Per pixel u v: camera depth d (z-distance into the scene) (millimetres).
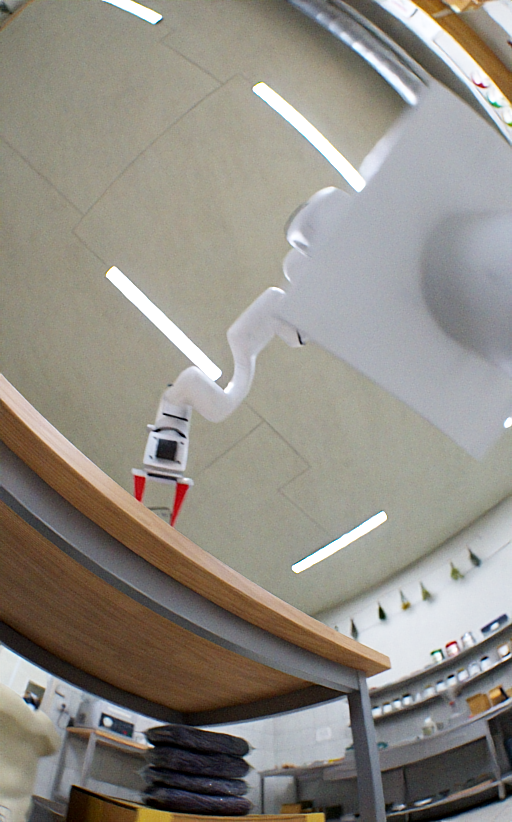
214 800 306
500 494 3467
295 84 1838
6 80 1551
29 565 529
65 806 343
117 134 2004
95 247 2419
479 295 143
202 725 804
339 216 192
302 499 3438
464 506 3523
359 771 440
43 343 2758
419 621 3221
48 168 2078
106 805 219
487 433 257
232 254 2472
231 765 385
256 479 3335
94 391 2960
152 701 839
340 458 3226
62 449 431
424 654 2851
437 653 2623
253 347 772
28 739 210
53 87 1704
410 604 3470
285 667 549
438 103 149
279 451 3197
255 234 2404
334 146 2076
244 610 549
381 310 218
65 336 2736
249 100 1914
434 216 188
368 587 4111
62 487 439
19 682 4104
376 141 2032
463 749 1674
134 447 3203
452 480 3354
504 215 130
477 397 243
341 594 4163
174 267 2512
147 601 453
